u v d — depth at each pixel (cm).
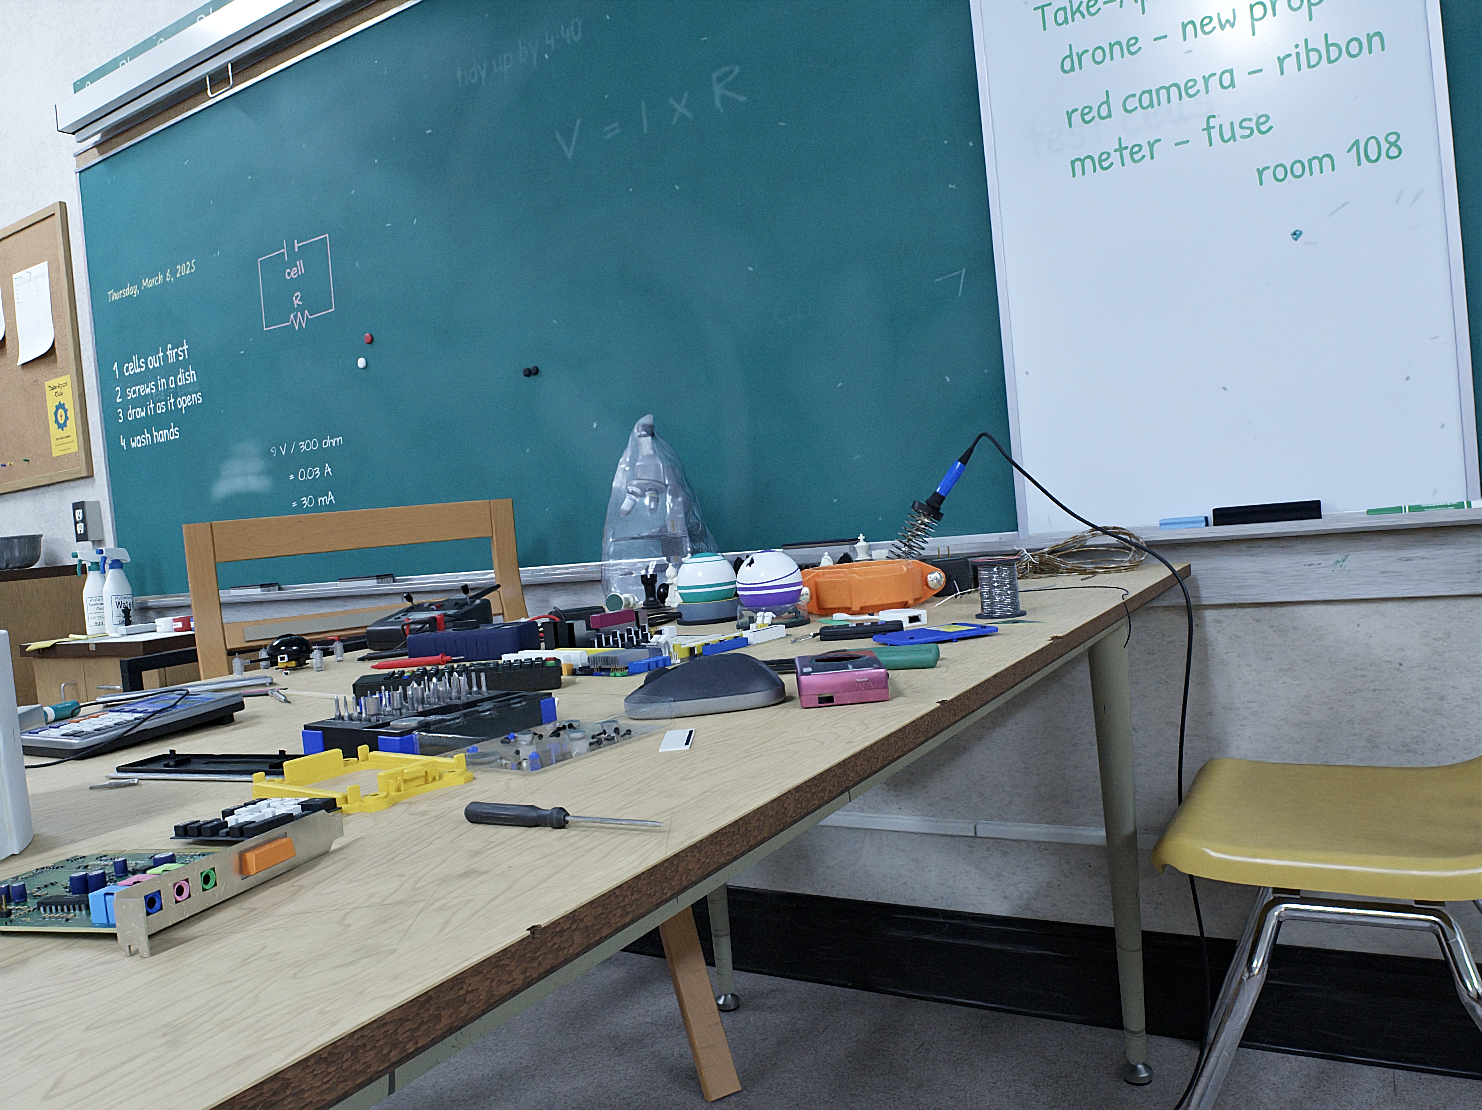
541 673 86.7
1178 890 160.8
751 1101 155.6
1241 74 144.6
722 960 185.0
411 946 33.9
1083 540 156.6
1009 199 162.5
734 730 63.8
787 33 180.8
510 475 221.3
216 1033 28.7
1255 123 144.2
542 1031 184.0
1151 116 151.0
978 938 176.8
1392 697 144.0
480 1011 32.5
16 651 294.8
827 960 191.8
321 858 44.7
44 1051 28.3
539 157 210.5
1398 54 134.9
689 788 51.0
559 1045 178.3
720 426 194.2
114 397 295.6
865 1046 168.6
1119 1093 147.9
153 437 287.1
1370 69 136.6
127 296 288.4
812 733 60.8
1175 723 159.1
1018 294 163.1
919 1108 149.5
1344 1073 146.3
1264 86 143.3
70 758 73.0
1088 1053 159.5
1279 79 142.2
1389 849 110.5
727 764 55.2
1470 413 134.2
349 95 236.9
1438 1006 142.6
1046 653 86.3
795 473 187.2
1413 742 143.1
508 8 211.5
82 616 311.1
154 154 276.9
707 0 188.2
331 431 248.9
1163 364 153.2
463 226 222.3
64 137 301.4
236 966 33.4
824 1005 184.2
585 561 212.9
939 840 180.3
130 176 283.4
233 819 48.9
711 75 189.0
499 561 202.5
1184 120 148.9
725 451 194.1
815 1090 157.0
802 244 182.7
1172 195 150.6
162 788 61.8
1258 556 150.1
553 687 87.0
